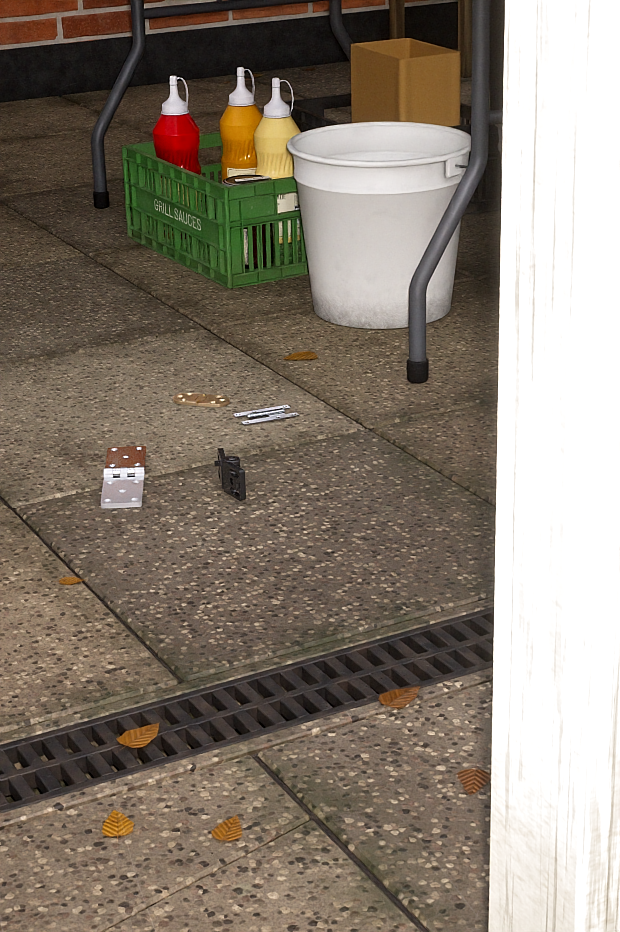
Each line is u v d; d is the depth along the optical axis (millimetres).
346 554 2028
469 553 2023
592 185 875
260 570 1995
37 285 3034
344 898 1439
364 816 1544
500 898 1105
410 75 3429
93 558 2034
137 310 2892
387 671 1787
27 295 2982
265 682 1765
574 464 938
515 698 1040
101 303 2931
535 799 1043
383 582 1961
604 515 933
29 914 1428
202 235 3050
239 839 1517
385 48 3619
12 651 1834
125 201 3277
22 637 1861
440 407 2455
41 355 2695
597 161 868
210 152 3946
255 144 3166
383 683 1758
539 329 941
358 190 2667
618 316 893
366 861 1486
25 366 2652
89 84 4624
